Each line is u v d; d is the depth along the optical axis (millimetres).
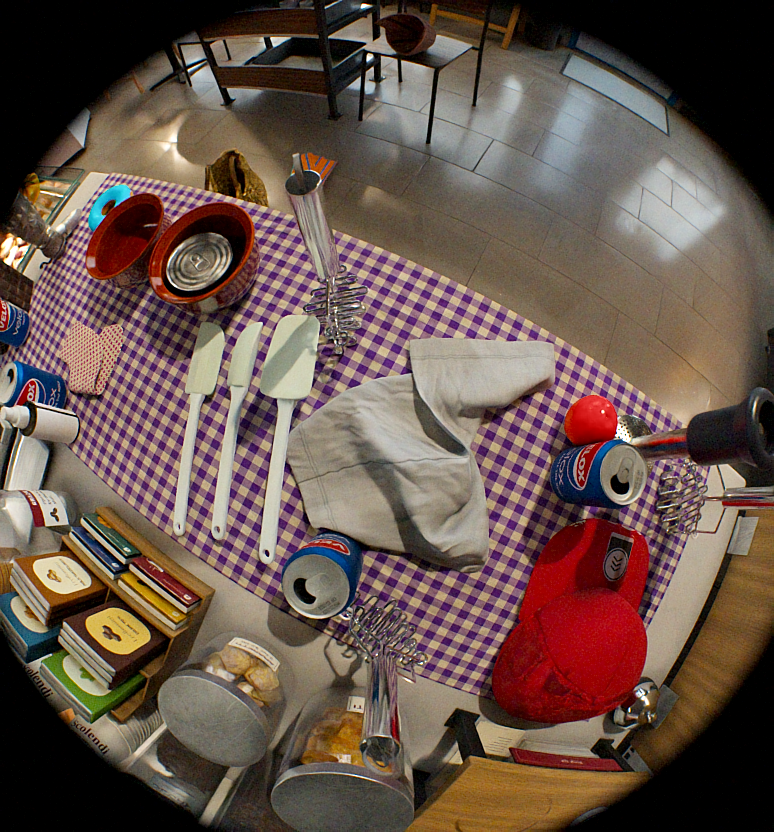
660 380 1339
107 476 424
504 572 413
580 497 354
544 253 1401
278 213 469
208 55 1131
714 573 407
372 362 442
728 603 353
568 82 1599
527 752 306
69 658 228
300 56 1406
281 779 227
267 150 1476
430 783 370
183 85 1604
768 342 1308
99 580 332
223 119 1523
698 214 1472
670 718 318
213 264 402
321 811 217
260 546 381
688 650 1185
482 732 383
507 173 1457
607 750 347
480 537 388
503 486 425
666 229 1443
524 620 388
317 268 311
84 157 1541
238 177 1255
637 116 1580
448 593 410
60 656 220
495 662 391
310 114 1511
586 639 305
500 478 426
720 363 1354
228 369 441
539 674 311
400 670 399
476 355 432
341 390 438
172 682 271
